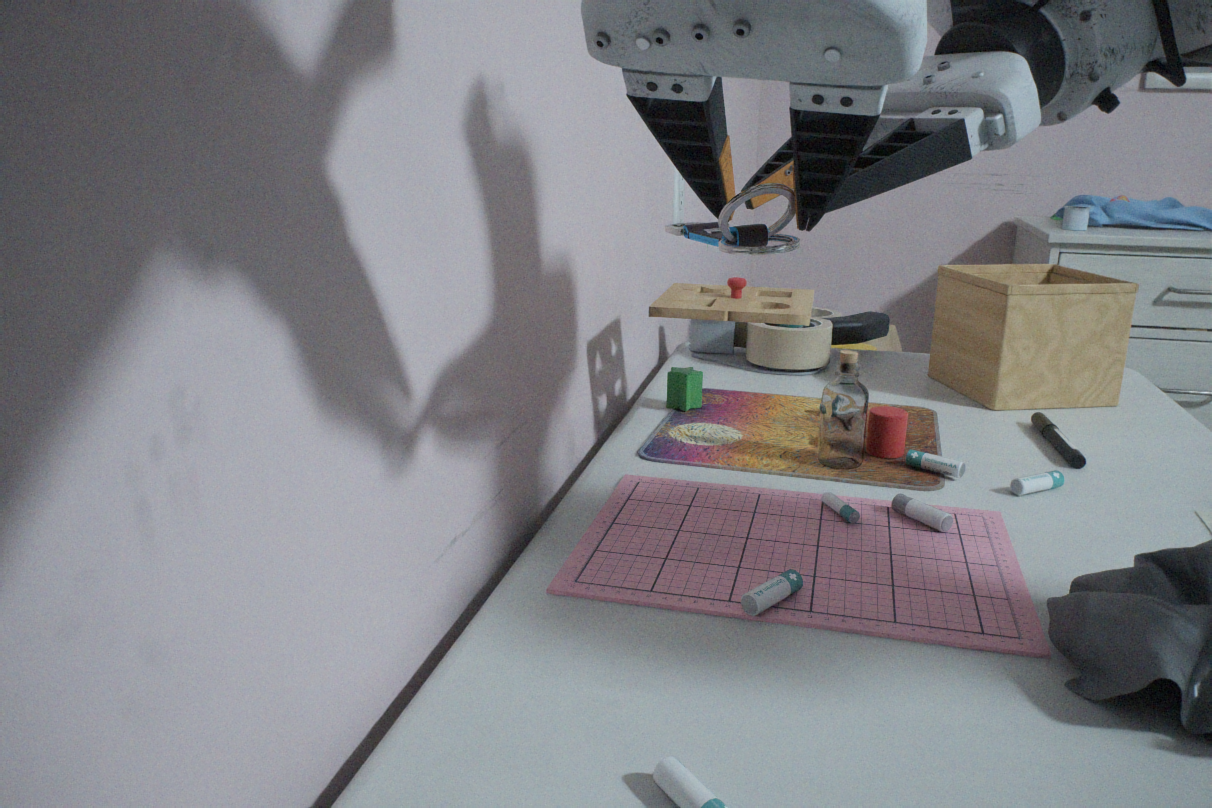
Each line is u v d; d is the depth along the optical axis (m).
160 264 0.321
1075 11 0.489
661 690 0.516
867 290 2.621
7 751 0.274
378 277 0.476
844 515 0.730
